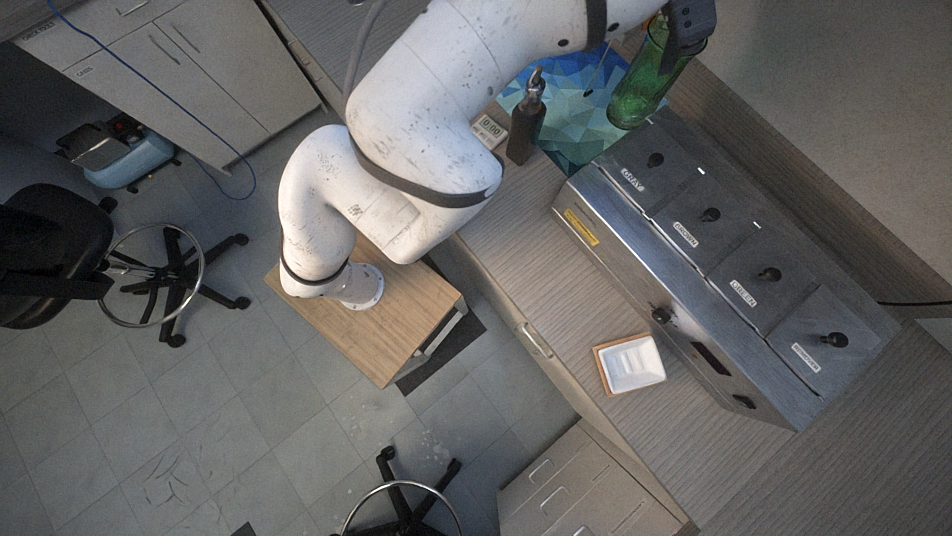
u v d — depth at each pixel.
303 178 0.324
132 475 1.450
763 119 0.679
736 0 0.598
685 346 0.609
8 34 0.892
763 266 0.539
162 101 1.266
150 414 1.504
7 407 1.513
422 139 0.249
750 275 0.536
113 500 1.429
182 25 1.127
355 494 1.430
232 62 1.315
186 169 1.767
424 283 0.853
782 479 0.625
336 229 0.385
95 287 0.976
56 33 0.960
